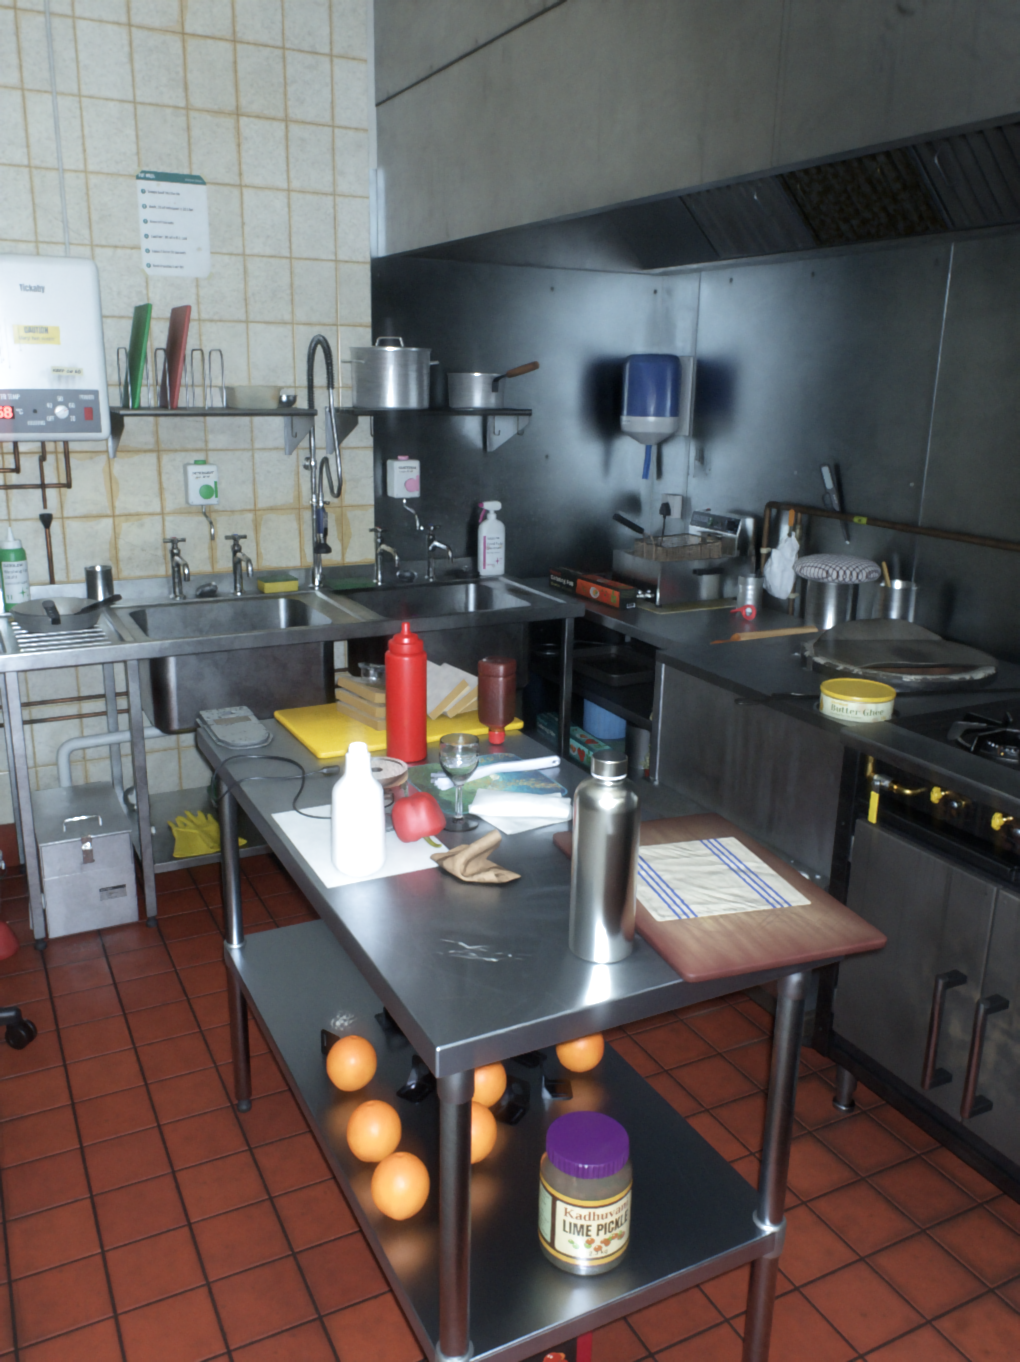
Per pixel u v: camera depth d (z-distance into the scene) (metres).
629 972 1.361
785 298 3.628
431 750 2.141
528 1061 1.969
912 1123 2.470
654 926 1.450
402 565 3.987
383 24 3.429
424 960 1.380
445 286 3.825
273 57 3.391
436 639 3.498
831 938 1.427
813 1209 2.212
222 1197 2.214
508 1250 1.549
